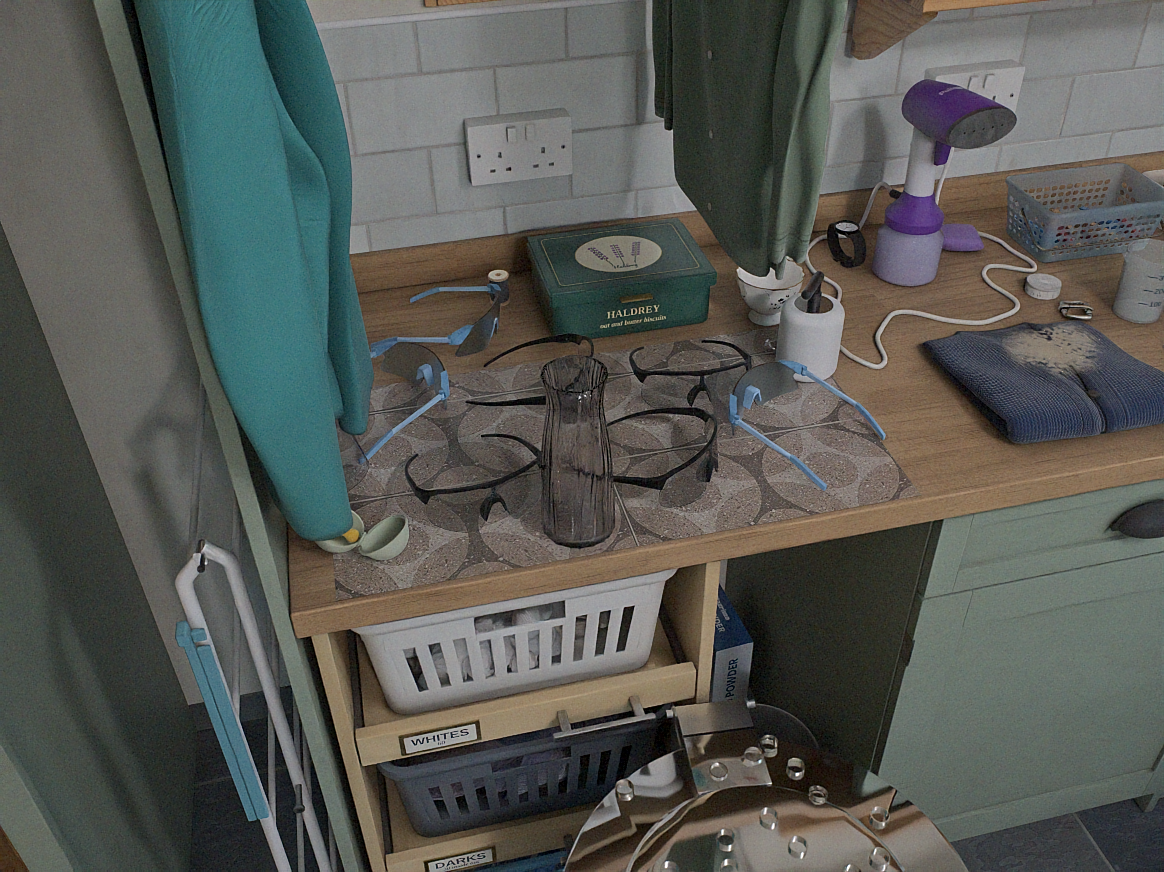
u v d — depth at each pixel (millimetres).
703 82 1289
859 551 1518
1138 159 1780
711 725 1332
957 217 1750
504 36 1435
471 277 1625
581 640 1447
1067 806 1787
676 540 1166
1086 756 1714
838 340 1359
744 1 1097
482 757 1399
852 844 1198
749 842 1202
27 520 1345
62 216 1443
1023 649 1488
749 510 1200
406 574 1132
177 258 840
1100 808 1924
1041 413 1258
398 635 1244
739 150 1170
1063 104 1702
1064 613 1458
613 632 1337
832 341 1349
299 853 1555
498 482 1153
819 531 1200
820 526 1196
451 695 1347
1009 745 1637
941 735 1574
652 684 1354
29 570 1323
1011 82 1616
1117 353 1372
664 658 1425
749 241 1197
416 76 1441
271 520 1078
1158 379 1296
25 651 1267
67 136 1383
